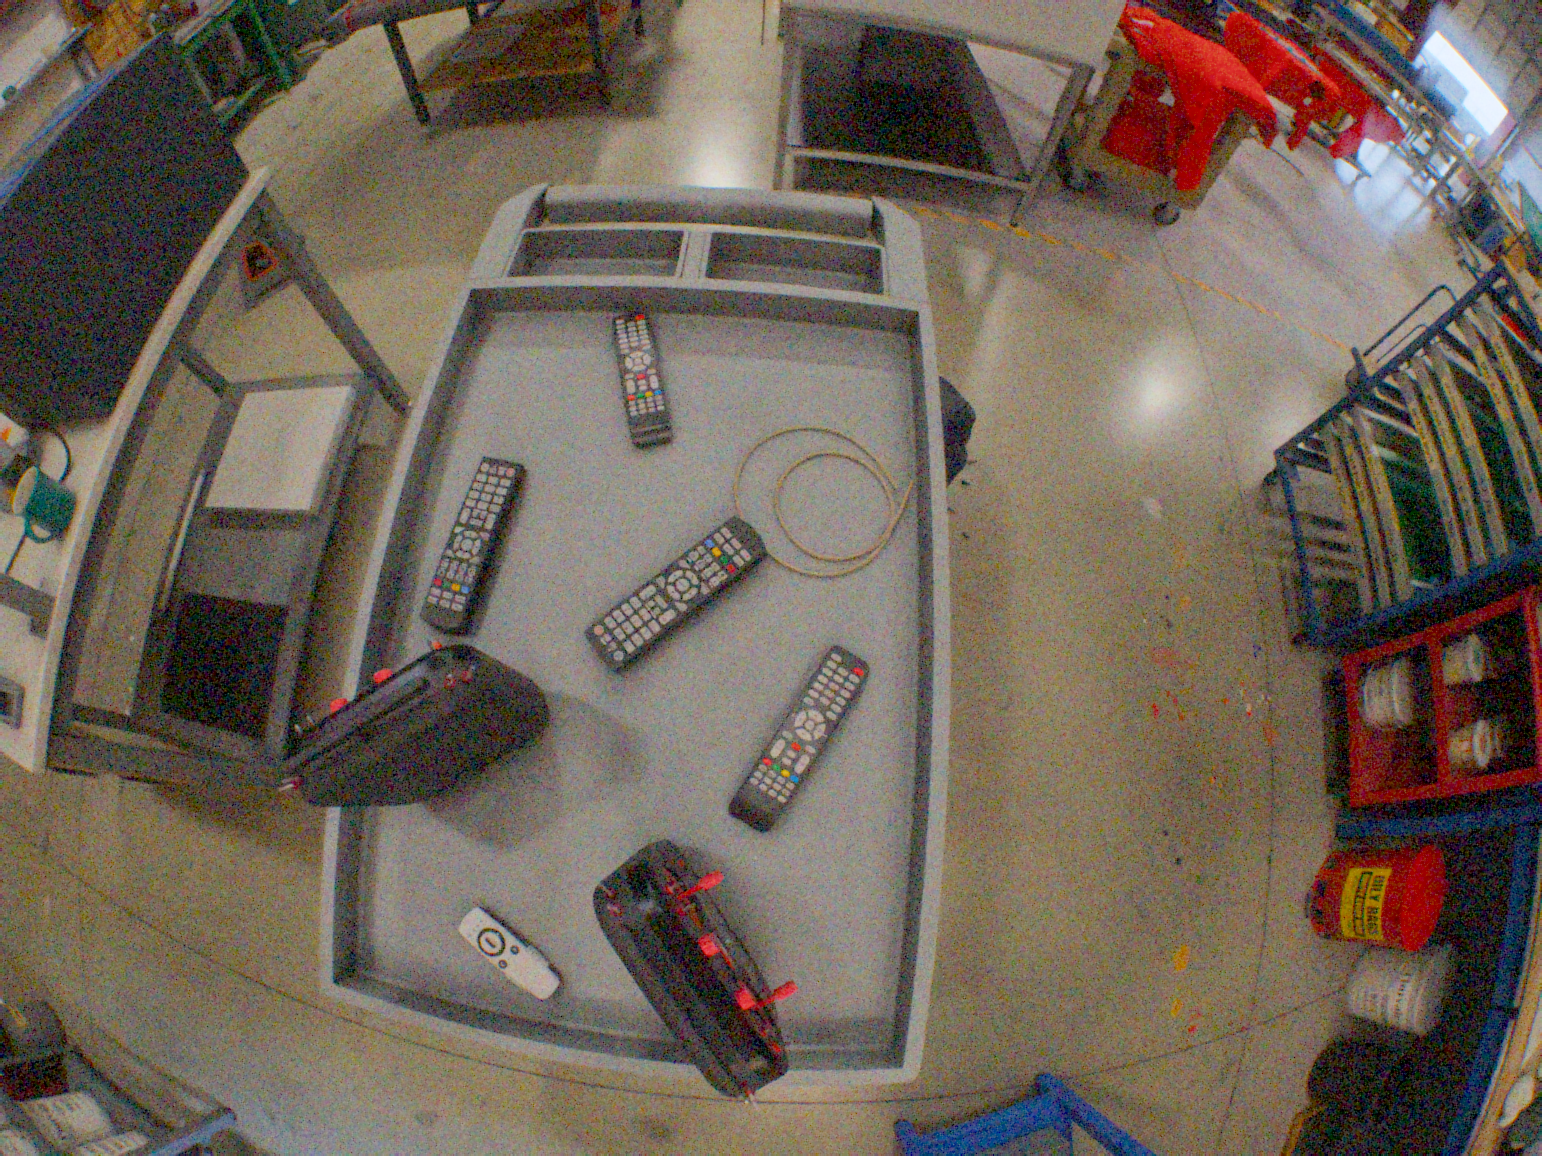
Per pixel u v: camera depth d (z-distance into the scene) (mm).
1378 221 2506
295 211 1985
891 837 610
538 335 786
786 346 785
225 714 1177
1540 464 544
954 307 1811
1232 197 2223
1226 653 1492
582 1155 1076
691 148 2035
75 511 587
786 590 687
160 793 1280
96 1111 739
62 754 546
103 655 1390
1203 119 1405
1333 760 1389
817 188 1970
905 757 635
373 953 548
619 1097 1137
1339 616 1537
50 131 357
